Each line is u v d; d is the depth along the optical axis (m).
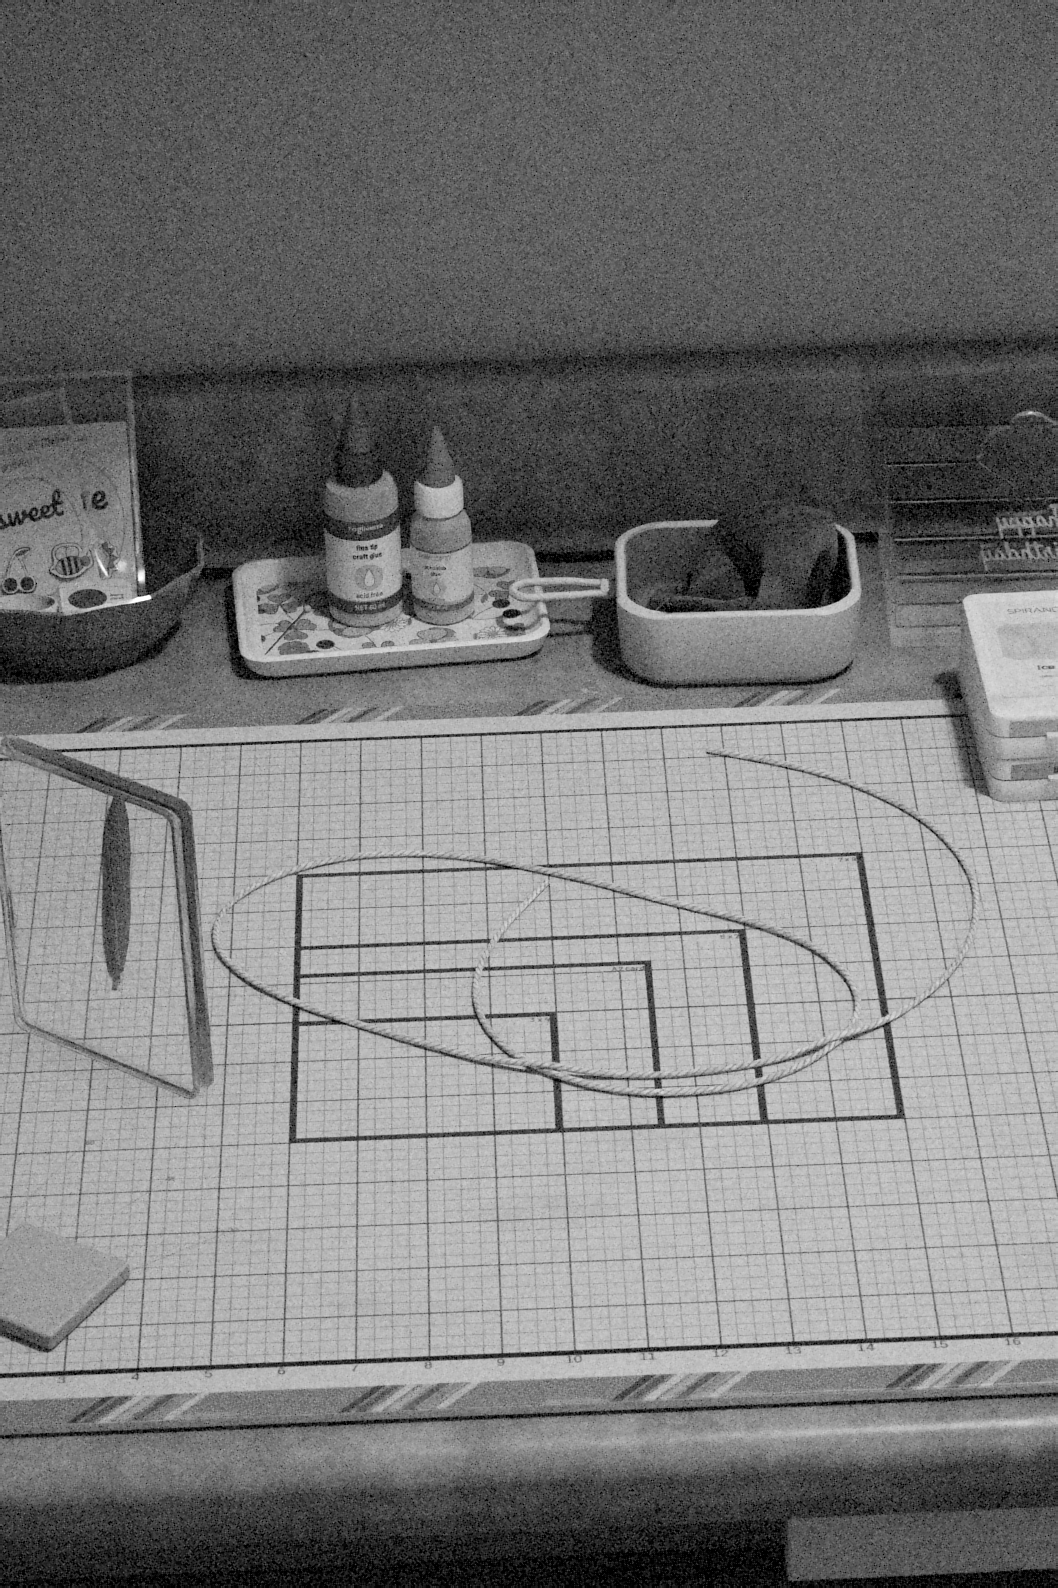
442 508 1.961
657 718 1.918
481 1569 2.409
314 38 1.943
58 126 1.961
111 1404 1.555
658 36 1.949
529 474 2.037
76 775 1.894
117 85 1.952
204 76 1.951
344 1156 1.669
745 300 2.018
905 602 2.006
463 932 1.789
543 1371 1.563
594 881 1.812
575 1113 1.687
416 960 1.773
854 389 2.020
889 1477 1.546
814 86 1.964
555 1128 1.679
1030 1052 1.711
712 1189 1.646
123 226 1.988
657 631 1.932
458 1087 1.702
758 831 1.843
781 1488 1.547
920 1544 1.617
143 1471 1.539
